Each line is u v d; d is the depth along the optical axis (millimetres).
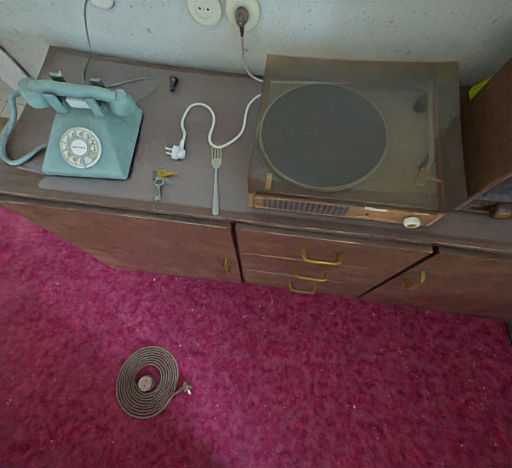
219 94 872
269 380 1338
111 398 1324
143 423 1291
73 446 1278
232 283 1487
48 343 1405
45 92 718
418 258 771
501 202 680
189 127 833
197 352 1380
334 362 1361
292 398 1314
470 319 1426
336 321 1421
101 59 916
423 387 1330
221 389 1328
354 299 1456
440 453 1262
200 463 1244
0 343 1413
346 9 740
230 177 777
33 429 1303
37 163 794
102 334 1413
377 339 1394
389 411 1300
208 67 922
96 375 1355
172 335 1406
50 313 1450
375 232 721
